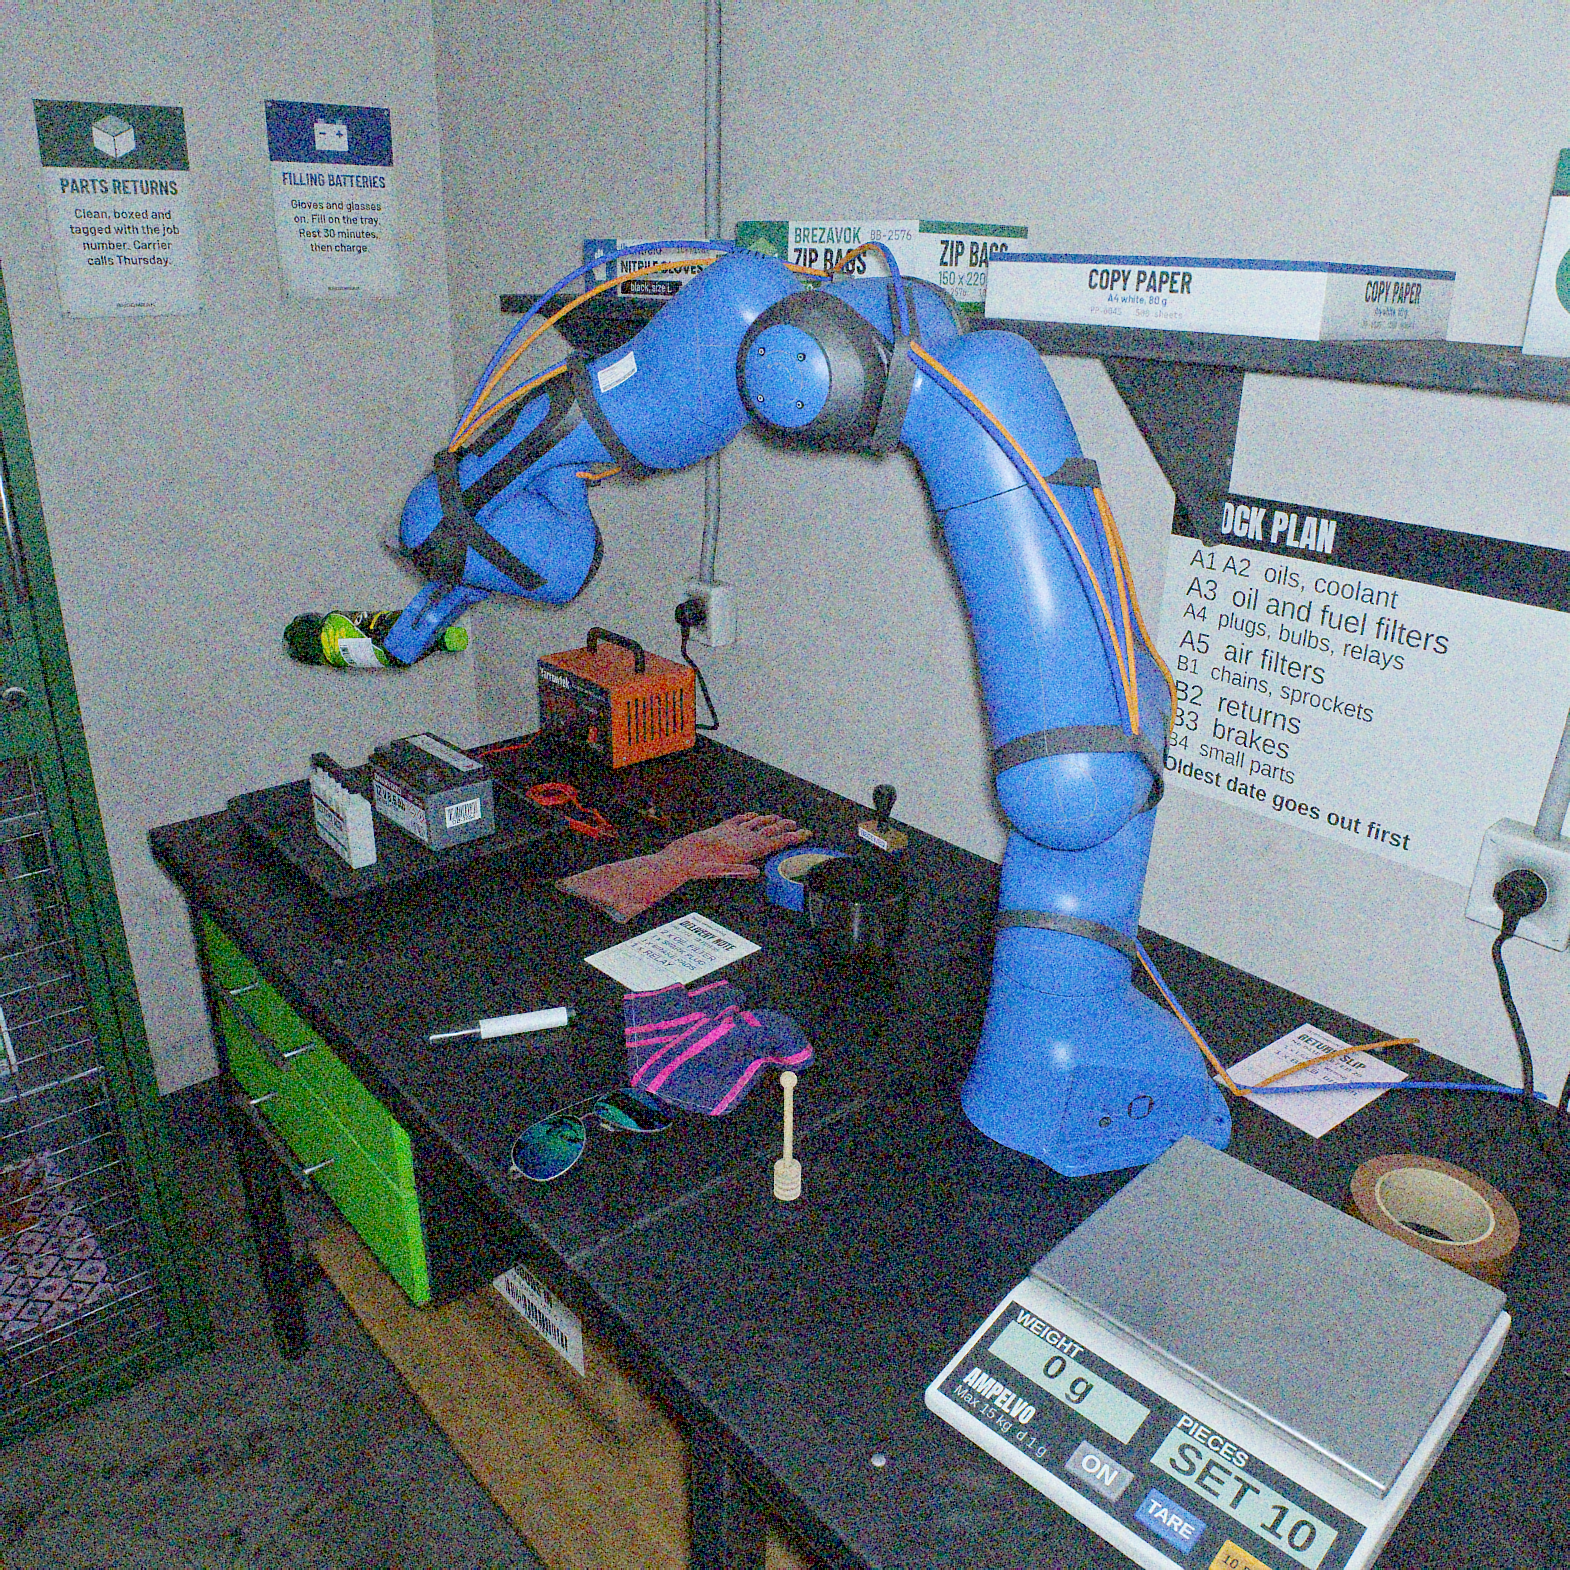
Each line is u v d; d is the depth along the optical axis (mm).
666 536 1849
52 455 1818
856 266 1169
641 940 1311
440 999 1199
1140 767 840
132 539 1930
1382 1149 1015
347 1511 1632
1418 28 951
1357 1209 881
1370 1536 645
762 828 1547
